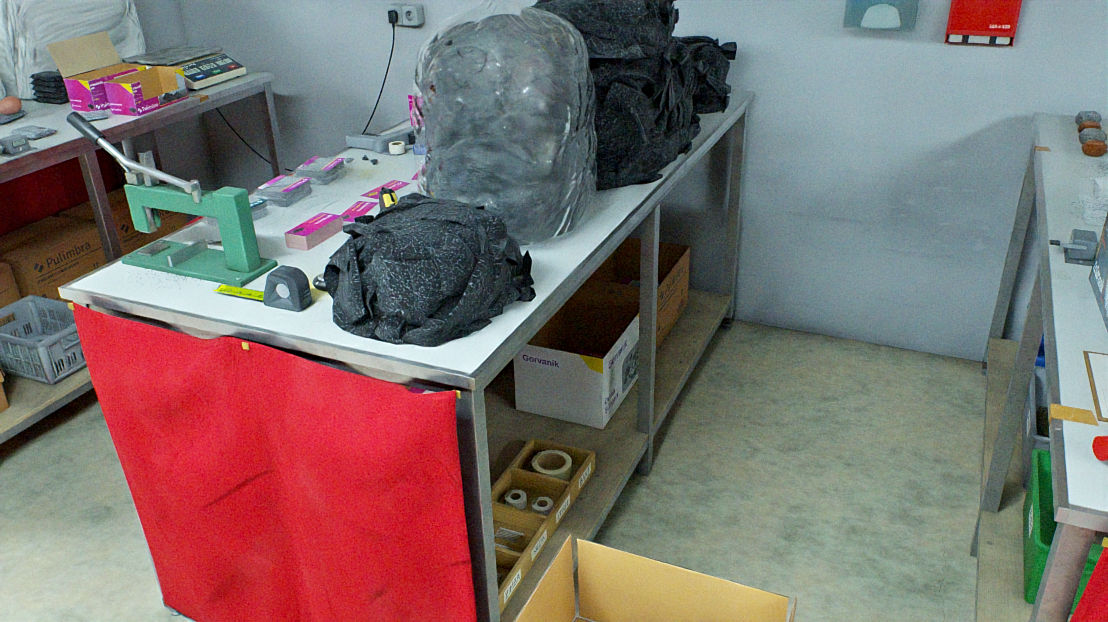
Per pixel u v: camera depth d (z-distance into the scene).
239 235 1.909
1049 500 2.400
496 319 1.764
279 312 1.814
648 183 2.433
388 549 1.773
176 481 1.973
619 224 2.179
